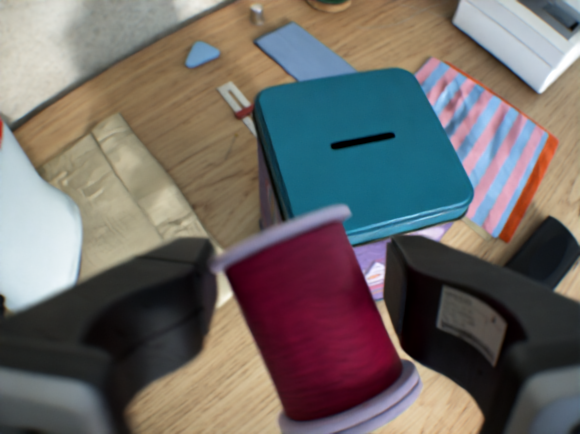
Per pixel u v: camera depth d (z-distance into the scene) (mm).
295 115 245
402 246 102
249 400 329
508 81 490
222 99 458
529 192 418
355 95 253
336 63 478
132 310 81
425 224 229
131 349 81
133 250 378
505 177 423
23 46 391
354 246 226
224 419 322
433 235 253
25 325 65
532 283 79
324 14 526
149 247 381
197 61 476
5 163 251
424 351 91
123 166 412
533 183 423
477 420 322
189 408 324
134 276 86
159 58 485
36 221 291
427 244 102
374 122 245
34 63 417
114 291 79
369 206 221
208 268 102
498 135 447
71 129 438
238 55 488
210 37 501
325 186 225
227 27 510
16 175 265
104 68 497
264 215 342
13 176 261
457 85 476
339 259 94
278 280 90
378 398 85
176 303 88
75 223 349
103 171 414
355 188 225
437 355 88
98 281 84
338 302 90
